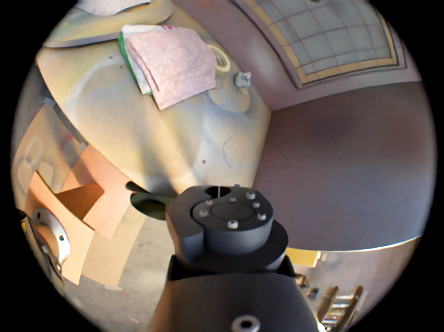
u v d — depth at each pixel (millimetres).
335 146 268
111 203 662
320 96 405
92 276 328
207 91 311
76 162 504
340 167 230
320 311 373
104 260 481
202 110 292
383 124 164
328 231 173
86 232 116
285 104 516
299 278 740
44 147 281
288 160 355
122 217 706
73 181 469
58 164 387
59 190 368
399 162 100
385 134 153
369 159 176
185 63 217
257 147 436
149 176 195
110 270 478
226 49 407
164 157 219
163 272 791
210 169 288
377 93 200
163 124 223
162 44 176
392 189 100
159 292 677
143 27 145
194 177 257
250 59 413
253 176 398
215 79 338
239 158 361
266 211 67
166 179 216
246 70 459
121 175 753
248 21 283
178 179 232
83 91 111
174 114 241
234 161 346
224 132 334
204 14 289
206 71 279
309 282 763
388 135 144
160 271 777
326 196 221
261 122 485
